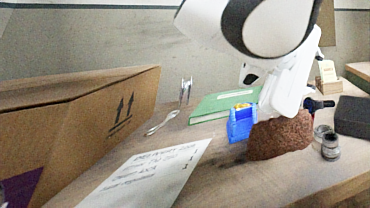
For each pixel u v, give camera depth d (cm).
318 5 15.9
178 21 19.0
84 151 30.2
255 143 30.2
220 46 21.6
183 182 26.8
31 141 25.5
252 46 13.6
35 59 49.8
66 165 27.9
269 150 30.4
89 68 52.5
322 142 31.6
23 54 49.4
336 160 29.5
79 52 52.5
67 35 52.5
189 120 42.1
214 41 20.9
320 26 79.7
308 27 15.7
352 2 90.8
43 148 25.7
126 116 38.1
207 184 26.3
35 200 25.1
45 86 33.9
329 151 30.0
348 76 78.4
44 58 50.3
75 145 28.7
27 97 28.8
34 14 51.4
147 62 57.0
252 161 30.1
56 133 26.3
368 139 34.4
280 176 27.0
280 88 27.5
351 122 36.1
